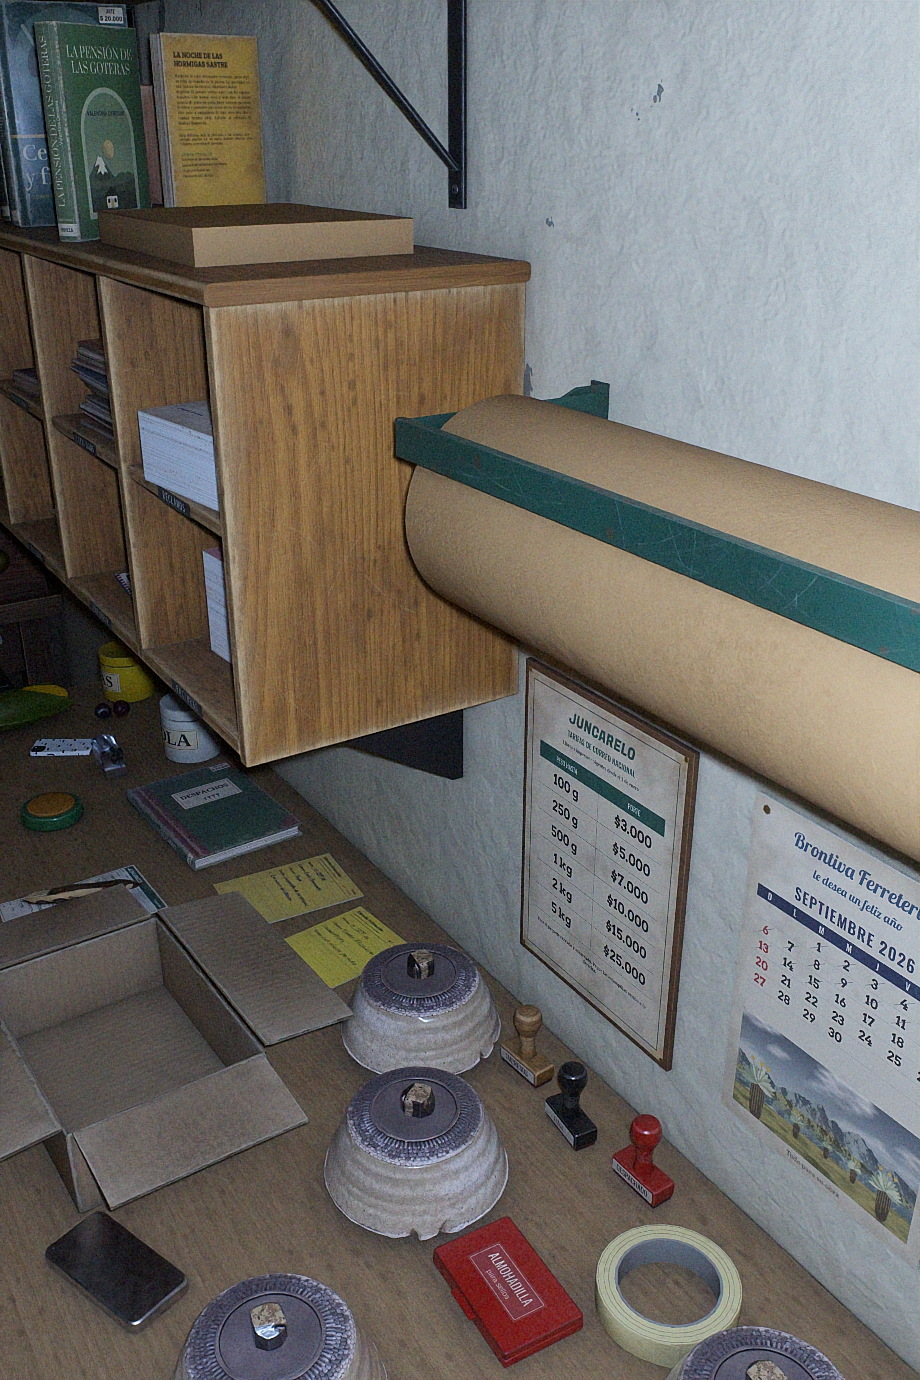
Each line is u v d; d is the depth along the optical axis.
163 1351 0.949
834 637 0.587
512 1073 1.230
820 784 0.613
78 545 1.435
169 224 1.022
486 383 1.052
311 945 1.420
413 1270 1.018
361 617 1.069
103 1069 1.228
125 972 1.316
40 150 1.376
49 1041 1.265
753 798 0.945
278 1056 1.253
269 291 0.916
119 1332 0.964
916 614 0.534
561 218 0.981
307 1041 1.273
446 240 1.124
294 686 1.057
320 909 1.486
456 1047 1.208
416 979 1.236
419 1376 0.930
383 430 1.015
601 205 0.937
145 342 1.140
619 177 0.914
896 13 0.692
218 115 1.272
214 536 1.246
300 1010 1.171
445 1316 0.978
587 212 0.953
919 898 0.823
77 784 1.767
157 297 1.131
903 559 0.586
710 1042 1.062
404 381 1.010
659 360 0.923
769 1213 1.045
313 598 1.036
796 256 0.792
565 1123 1.140
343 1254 1.032
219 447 0.948
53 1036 1.272
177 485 1.075
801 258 0.789
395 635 1.094
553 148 0.969
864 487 0.789
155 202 1.425
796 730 0.608
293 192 1.353
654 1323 0.942
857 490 0.794
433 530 0.862
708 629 0.649
